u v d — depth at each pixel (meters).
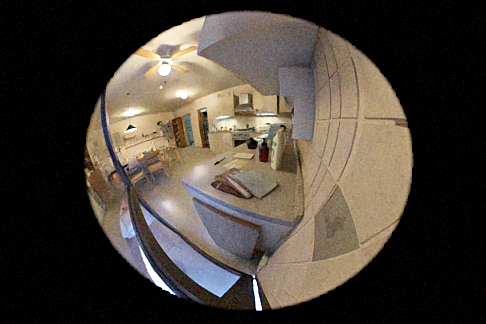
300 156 0.530
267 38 0.079
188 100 3.017
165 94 1.695
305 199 0.235
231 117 2.998
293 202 0.292
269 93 0.602
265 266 0.271
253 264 0.481
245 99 2.286
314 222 0.128
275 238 0.325
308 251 0.082
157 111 3.019
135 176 1.061
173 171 2.162
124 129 1.878
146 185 1.455
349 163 0.078
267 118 2.552
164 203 1.113
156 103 2.047
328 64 0.069
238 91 2.455
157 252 0.087
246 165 0.581
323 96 0.148
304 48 0.089
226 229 0.386
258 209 0.278
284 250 0.193
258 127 2.393
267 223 0.275
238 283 0.145
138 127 2.593
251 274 0.376
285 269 0.099
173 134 4.517
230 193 0.344
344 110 0.079
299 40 0.064
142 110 1.990
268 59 0.180
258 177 0.427
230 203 0.305
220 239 0.511
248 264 0.482
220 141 2.931
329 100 0.122
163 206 1.049
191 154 3.479
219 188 0.365
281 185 0.388
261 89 0.518
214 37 0.074
